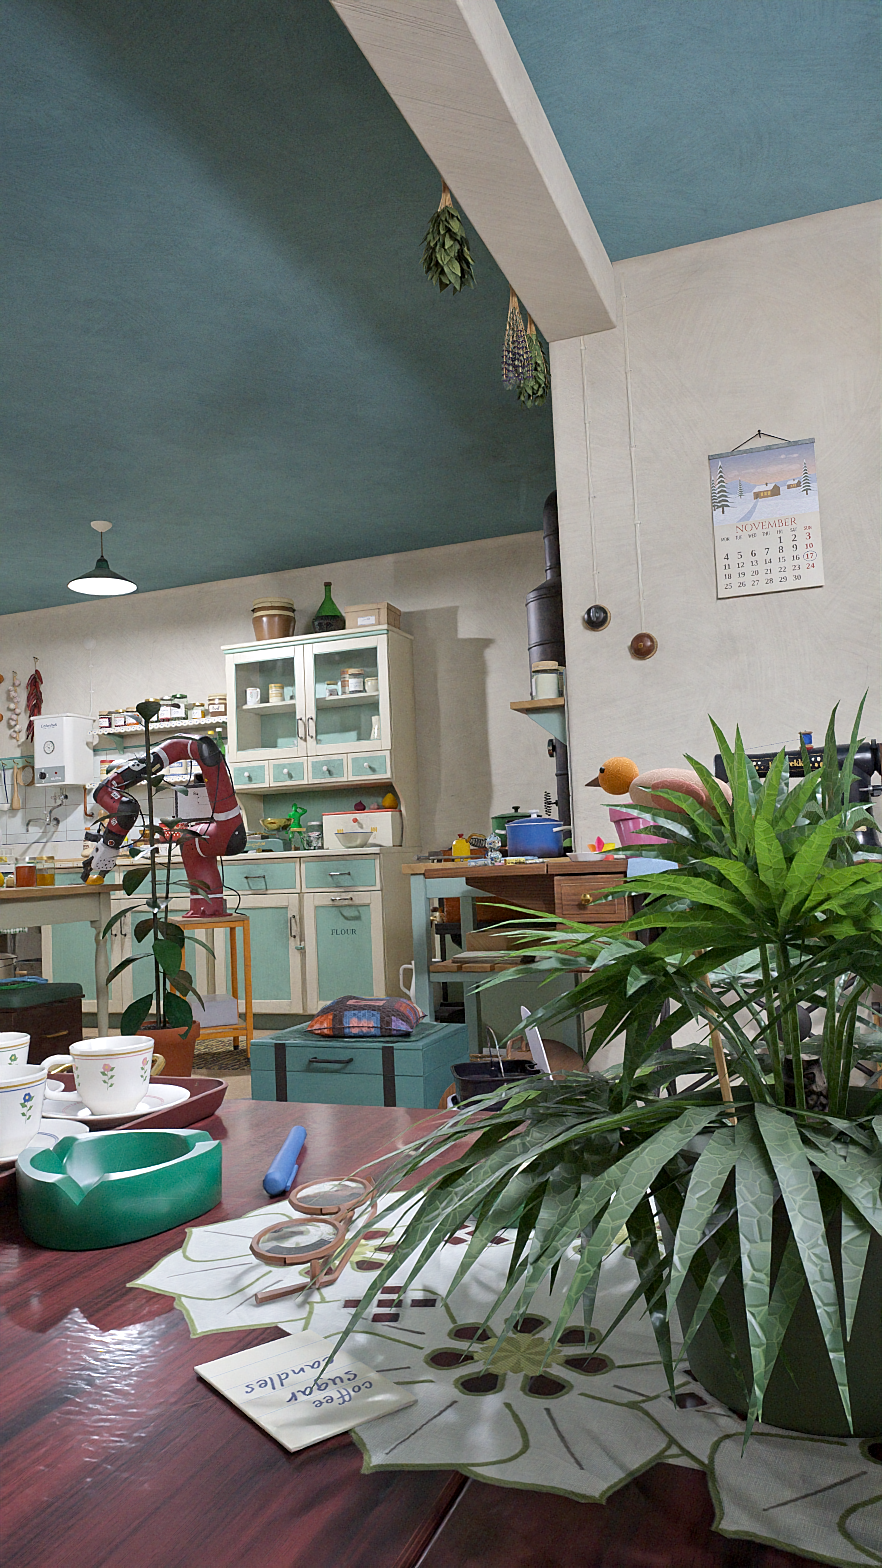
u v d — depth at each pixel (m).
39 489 4.447
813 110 2.337
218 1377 0.394
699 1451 0.334
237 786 5.547
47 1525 0.311
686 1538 0.293
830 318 2.736
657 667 2.854
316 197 2.577
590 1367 0.395
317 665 5.762
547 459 4.364
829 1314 0.247
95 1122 0.771
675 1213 0.318
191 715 6.053
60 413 3.723
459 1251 0.516
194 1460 0.343
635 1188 0.282
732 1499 0.308
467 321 3.210
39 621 6.487
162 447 4.066
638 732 2.864
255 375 3.504
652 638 2.836
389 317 3.166
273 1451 0.346
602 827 2.887
